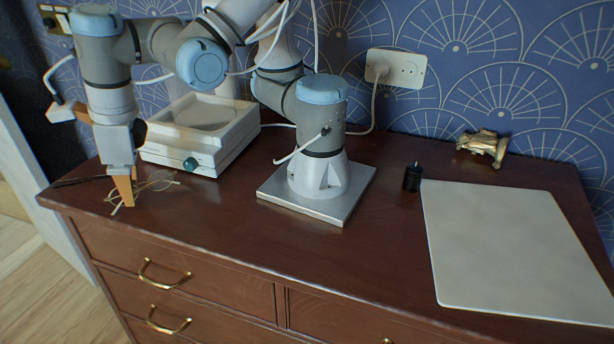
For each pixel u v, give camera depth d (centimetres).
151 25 49.8
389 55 82.6
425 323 50.2
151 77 111.7
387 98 89.3
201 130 74.0
